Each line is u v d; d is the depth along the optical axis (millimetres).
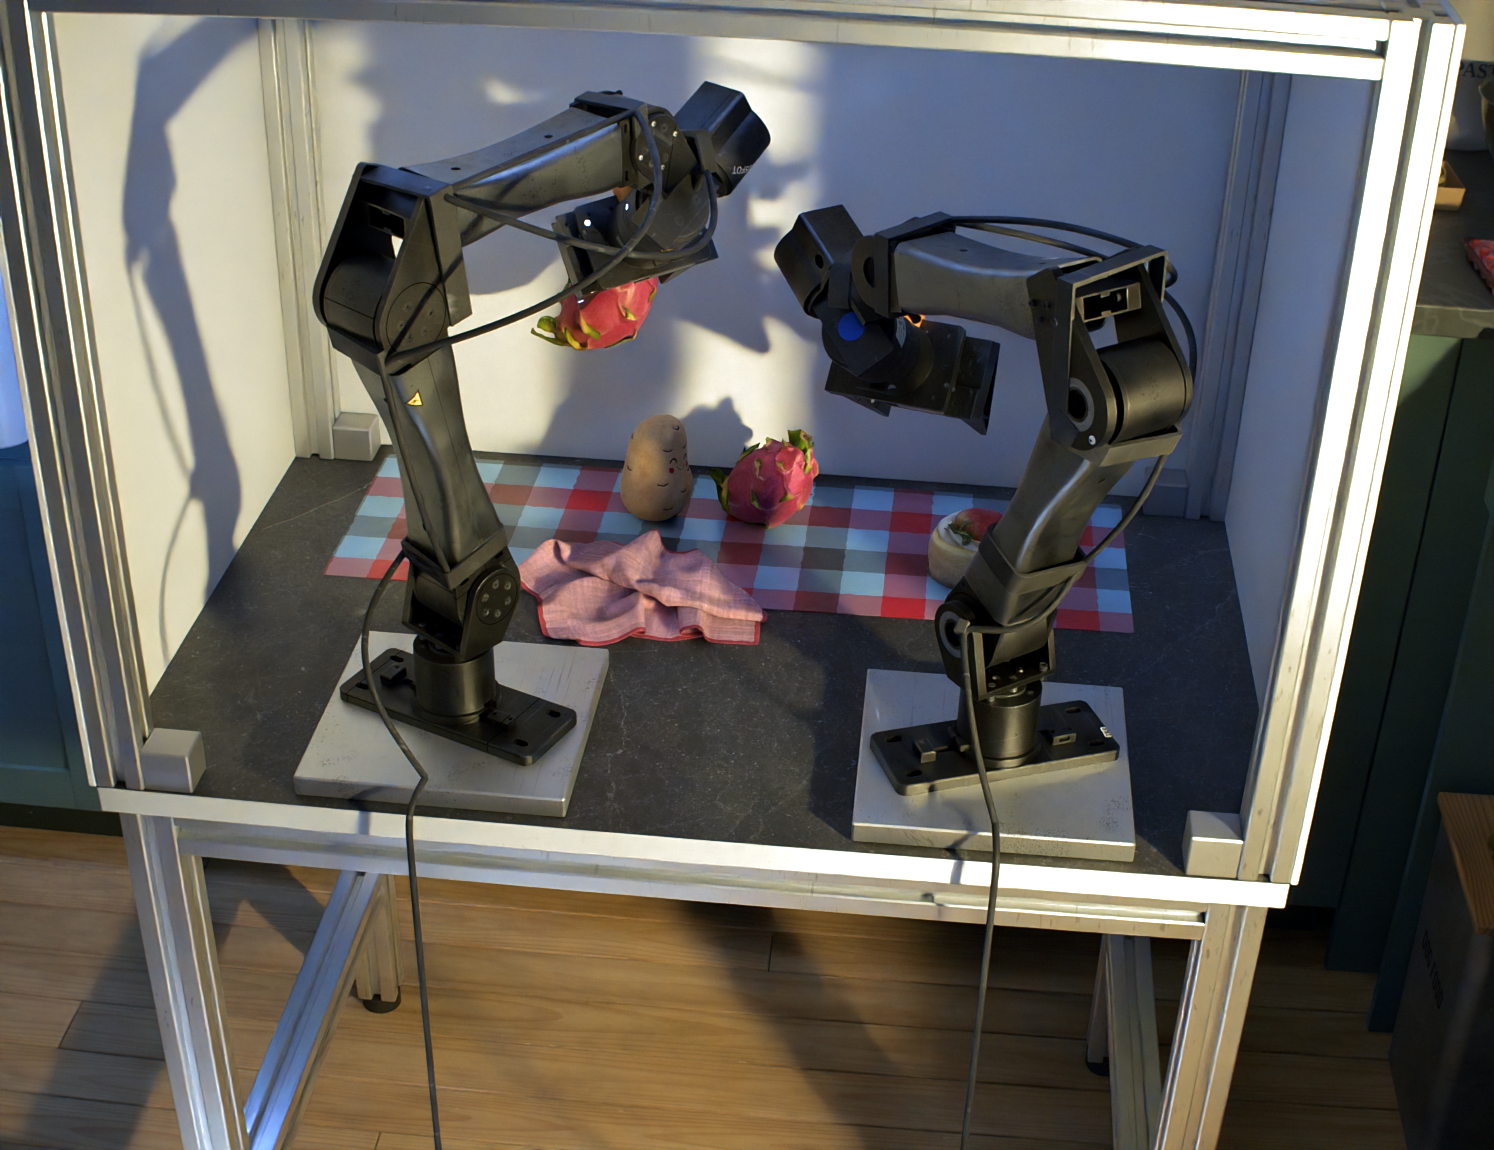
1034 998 2528
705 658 1805
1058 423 1418
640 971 2550
